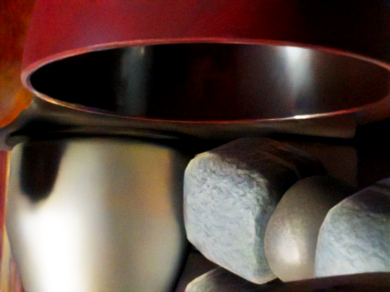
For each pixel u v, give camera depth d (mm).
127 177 565
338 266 91
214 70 324
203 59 324
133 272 569
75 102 298
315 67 310
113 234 559
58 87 289
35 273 578
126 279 568
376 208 92
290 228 98
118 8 216
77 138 569
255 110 322
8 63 315
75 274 563
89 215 557
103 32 217
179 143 610
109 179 562
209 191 105
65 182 563
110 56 309
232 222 103
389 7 238
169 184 583
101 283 564
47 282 573
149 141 579
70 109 525
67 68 293
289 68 316
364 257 89
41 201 567
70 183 562
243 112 323
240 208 102
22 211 577
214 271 119
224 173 104
